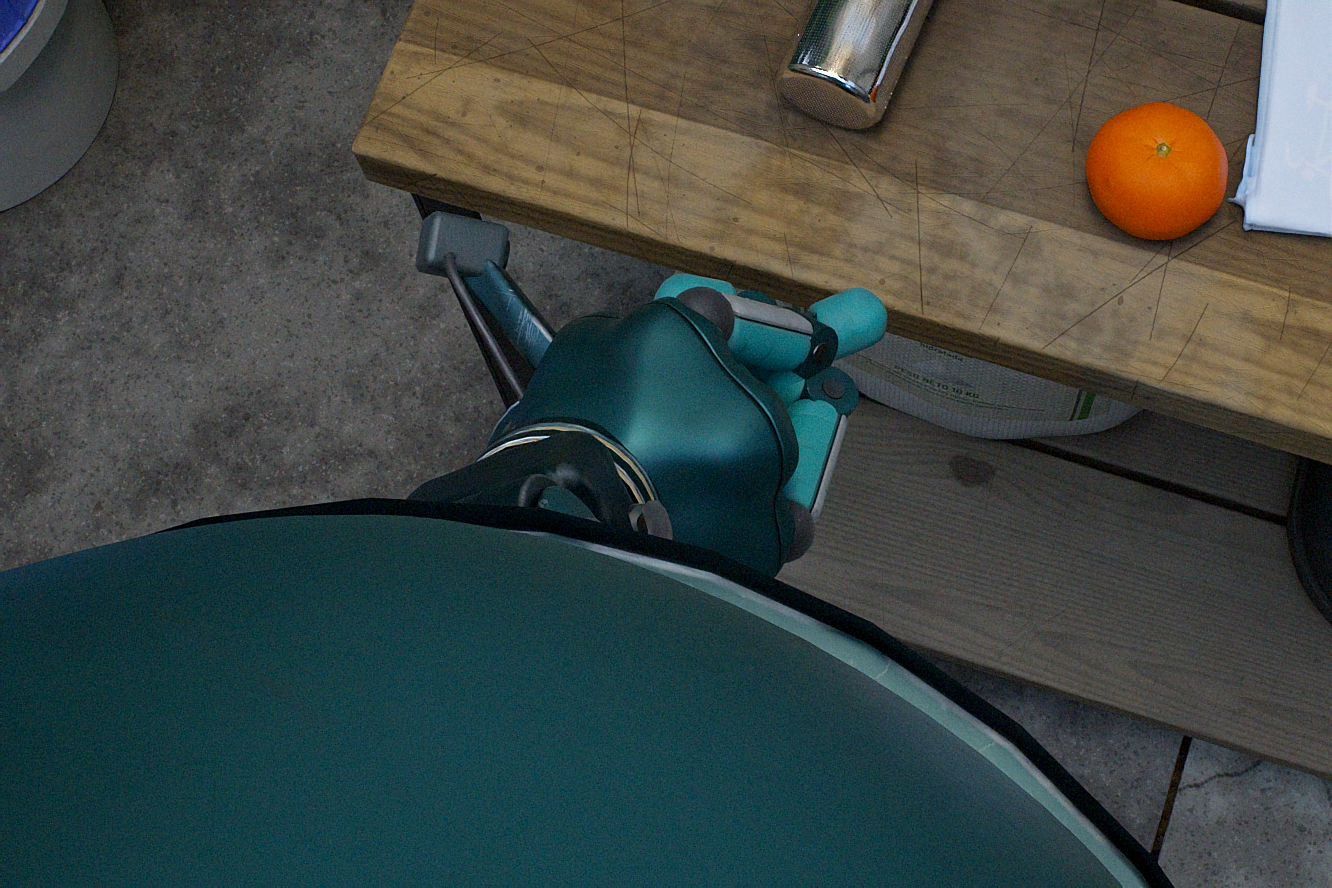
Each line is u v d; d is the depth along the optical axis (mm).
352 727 99
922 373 1338
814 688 115
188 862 89
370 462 1630
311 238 1694
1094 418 1370
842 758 108
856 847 102
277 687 101
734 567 146
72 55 1640
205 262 1694
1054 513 1415
